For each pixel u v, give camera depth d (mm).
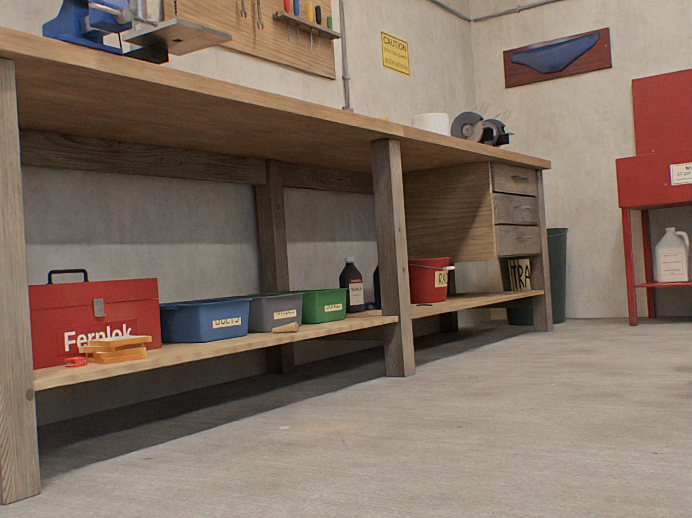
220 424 2063
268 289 3024
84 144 2303
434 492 1326
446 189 3634
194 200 2807
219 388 2727
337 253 3563
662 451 1493
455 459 1537
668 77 4312
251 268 3048
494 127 3846
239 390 2648
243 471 1553
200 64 2877
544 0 4742
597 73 4575
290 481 1456
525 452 1555
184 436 1937
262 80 3180
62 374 1577
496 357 3072
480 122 3667
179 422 2131
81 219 2389
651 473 1353
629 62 4470
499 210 3538
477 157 3384
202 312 2099
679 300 4354
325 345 3438
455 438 1718
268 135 2503
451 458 1547
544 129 4765
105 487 1501
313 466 1556
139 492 1449
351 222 3679
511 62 4853
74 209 2370
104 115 2044
